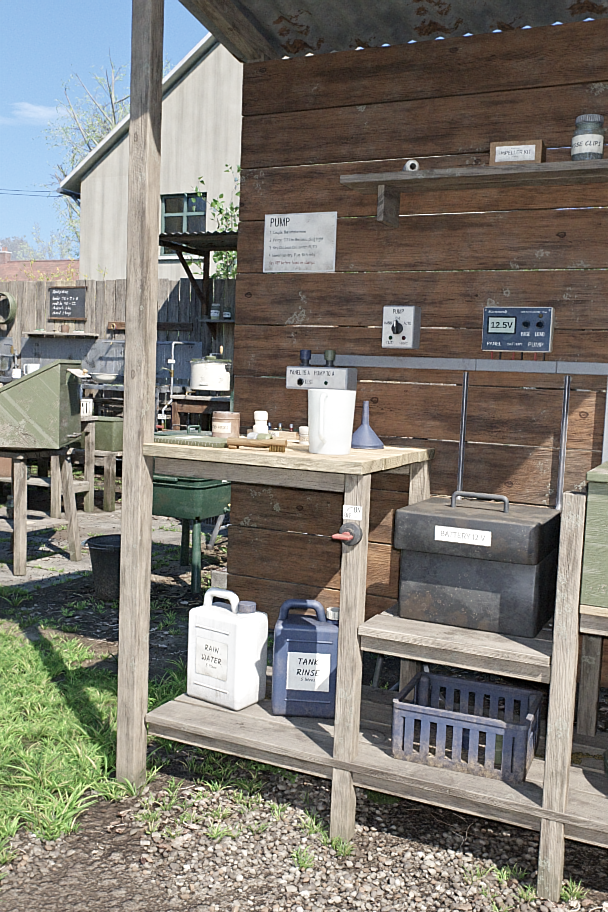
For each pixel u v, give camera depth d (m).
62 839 1.988
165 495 4.226
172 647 3.389
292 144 2.475
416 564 1.999
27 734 2.513
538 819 1.831
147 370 2.128
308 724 2.191
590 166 2.000
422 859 1.967
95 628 3.570
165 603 4.010
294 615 2.295
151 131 2.072
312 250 2.466
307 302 2.487
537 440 2.243
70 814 2.019
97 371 9.125
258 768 2.336
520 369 2.227
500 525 1.864
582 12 2.257
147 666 2.221
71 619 3.698
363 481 1.929
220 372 8.005
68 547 5.074
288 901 1.773
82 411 6.221
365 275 2.409
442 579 1.976
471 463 2.319
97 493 7.318
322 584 2.525
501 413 2.277
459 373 2.317
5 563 4.654
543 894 1.819
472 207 2.274
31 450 4.523
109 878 1.844
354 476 1.936
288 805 2.155
